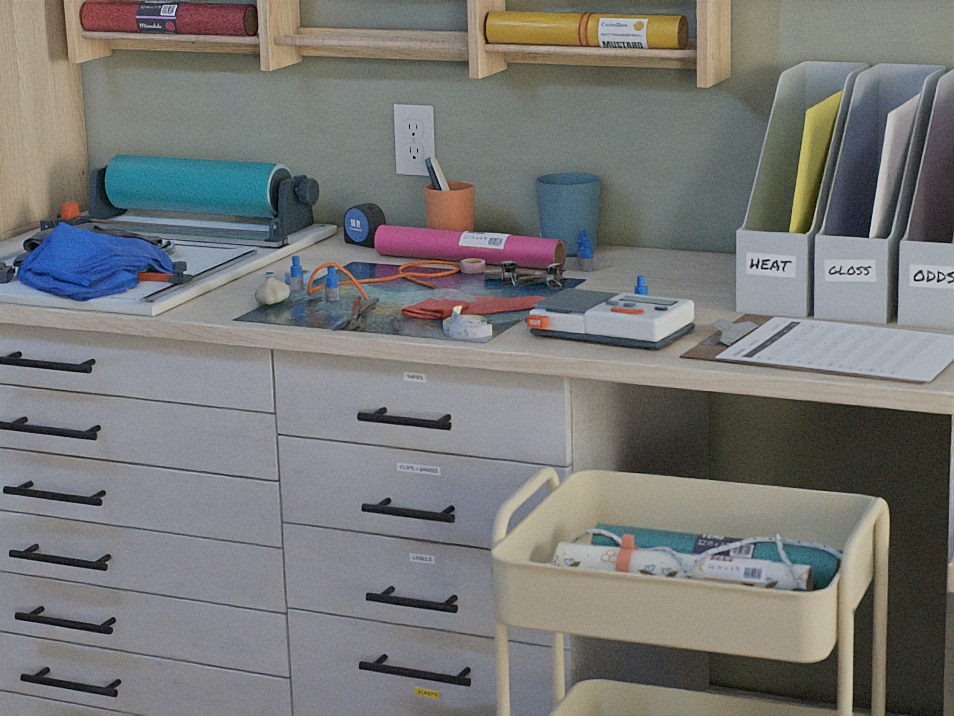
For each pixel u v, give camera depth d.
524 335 2.965
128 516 3.244
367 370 3.011
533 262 3.307
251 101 3.671
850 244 2.957
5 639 3.403
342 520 3.091
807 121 2.959
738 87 3.318
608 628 2.517
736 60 3.308
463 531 3.014
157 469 3.200
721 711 2.861
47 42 3.697
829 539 2.744
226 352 3.098
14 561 3.356
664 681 3.366
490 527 2.995
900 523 3.391
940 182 3.110
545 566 2.522
